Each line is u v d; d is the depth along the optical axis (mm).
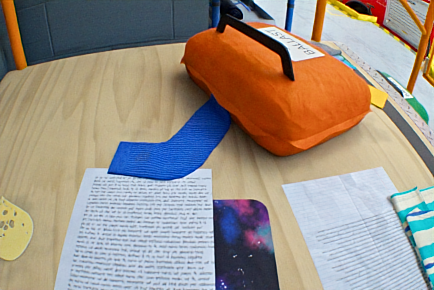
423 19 2301
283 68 484
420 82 1916
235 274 355
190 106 620
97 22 922
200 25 1015
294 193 457
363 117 564
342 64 542
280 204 442
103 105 619
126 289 331
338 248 383
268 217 421
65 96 648
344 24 2721
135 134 551
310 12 2907
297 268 363
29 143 524
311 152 527
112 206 424
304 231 406
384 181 476
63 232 387
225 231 402
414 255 359
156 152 505
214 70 566
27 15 817
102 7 889
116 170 477
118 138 541
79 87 676
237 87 517
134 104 622
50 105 621
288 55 462
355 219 419
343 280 345
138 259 364
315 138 479
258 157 515
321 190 462
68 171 476
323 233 402
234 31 618
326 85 479
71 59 797
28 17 824
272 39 481
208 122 575
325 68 509
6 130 554
